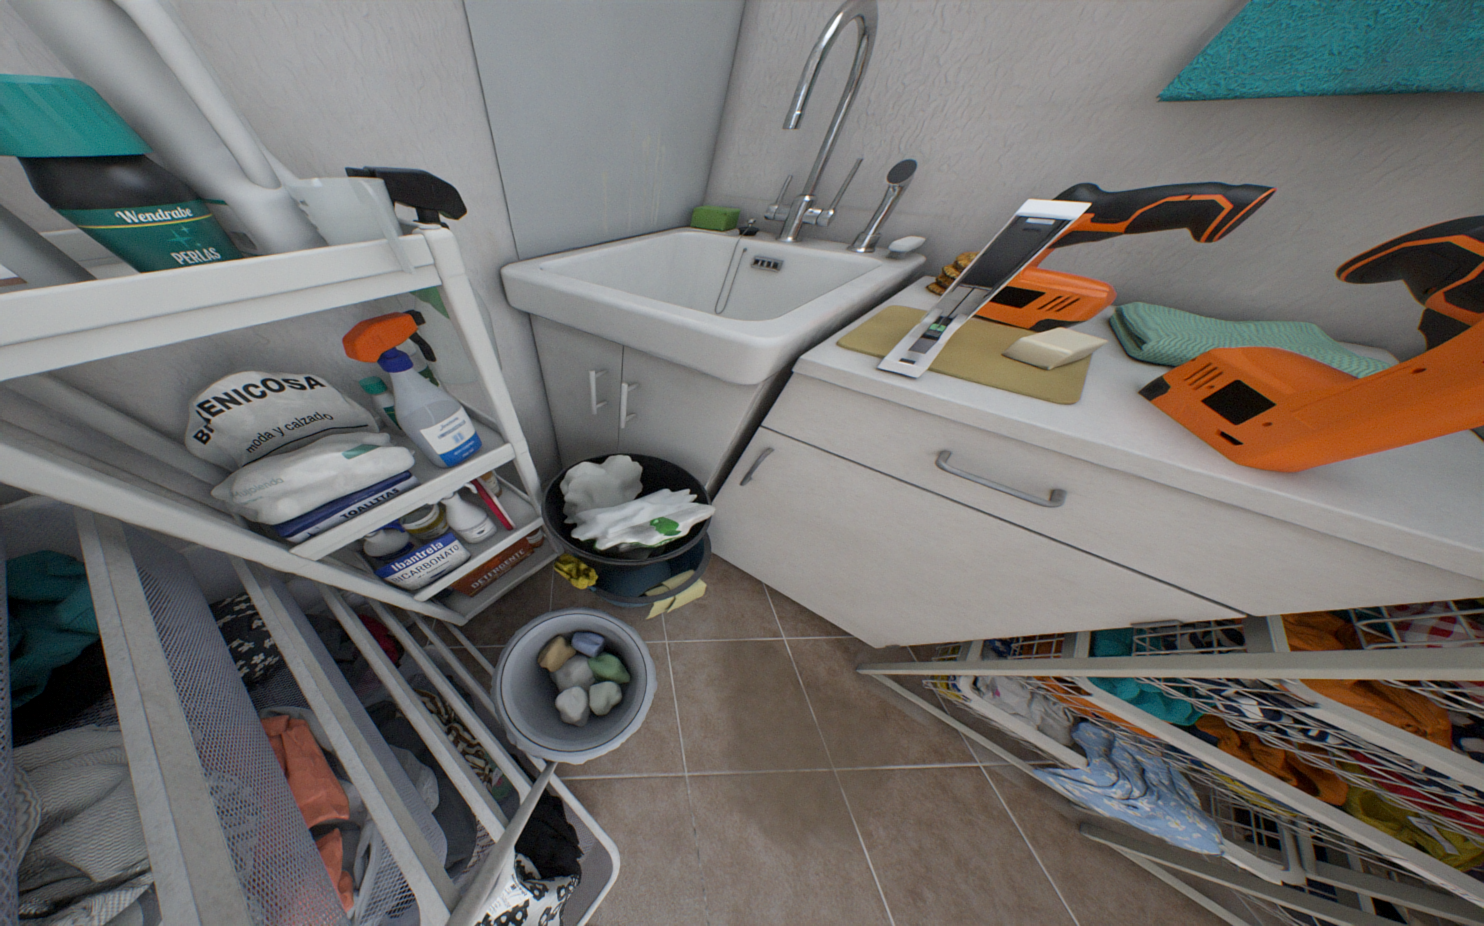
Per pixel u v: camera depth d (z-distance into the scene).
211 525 0.321
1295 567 0.309
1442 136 0.366
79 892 0.183
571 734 0.600
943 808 0.699
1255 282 0.484
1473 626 0.308
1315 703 0.321
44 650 0.269
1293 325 0.436
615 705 0.684
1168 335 0.410
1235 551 0.326
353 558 0.862
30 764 0.207
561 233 0.646
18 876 0.181
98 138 0.198
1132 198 0.392
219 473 0.464
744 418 0.562
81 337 0.203
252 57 0.325
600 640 0.731
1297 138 0.407
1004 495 0.417
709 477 0.720
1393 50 0.323
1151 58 0.426
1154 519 0.346
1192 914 0.605
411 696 0.457
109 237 0.226
